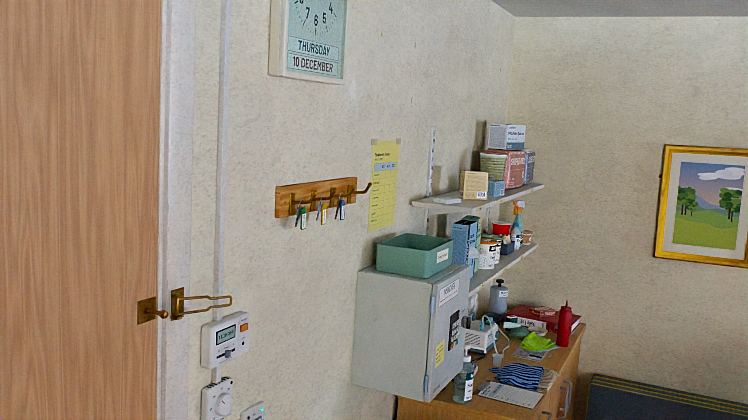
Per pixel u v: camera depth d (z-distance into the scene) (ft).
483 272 8.680
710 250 10.143
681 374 10.527
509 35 10.826
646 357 10.726
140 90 3.777
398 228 7.488
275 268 5.275
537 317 10.603
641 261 10.609
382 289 6.546
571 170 10.926
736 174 9.886
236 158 4.656
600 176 10.742
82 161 3.470
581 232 10.960
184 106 4.043
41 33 3.165
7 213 3.114
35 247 3.272
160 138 3.966
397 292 6.479
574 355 10.494
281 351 5.503
